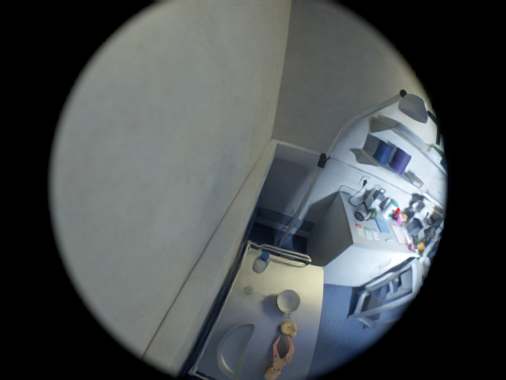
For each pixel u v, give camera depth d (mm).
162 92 95
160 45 64
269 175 1245
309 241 1431
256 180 569
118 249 85
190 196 205
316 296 436
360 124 711
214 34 110
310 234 1483
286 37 529
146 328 108
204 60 124
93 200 59
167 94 102
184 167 171
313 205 1259
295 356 229
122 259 89
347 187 1004
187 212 207
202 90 149
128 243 98
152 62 68
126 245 95
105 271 65
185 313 182
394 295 549
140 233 115
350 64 506
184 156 165
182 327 156
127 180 90
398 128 401
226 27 119
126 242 95
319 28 430
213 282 251
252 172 614
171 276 186
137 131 87
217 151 253
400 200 766
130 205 98
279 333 318
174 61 88
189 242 233
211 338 286
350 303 898
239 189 510
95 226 61
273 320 364
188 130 155
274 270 545
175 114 124
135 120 81
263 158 738
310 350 240
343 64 530
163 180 139
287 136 988
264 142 780
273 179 1255
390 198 814
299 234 1565
